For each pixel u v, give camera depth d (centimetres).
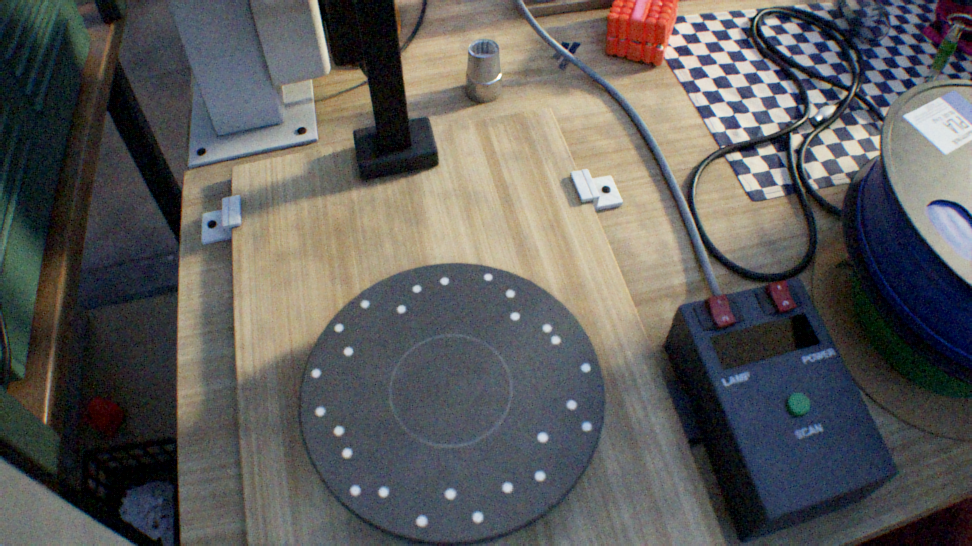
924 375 41.2
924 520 107.6
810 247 48.7
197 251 49.9
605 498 38.0
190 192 53.3
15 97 53.1
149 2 202.0
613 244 49.7
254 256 48.1
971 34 63.3
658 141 55.6
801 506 33.8
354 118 57.6
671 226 50.6
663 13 58.0
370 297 41.8
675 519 37.2
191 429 41.8
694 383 40.6
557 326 40.5
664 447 39.7
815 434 36.0
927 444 40.2
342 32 52.2
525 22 65.1
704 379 39.1
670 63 61.3
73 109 65.6
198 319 46.5
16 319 48.4
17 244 50.5
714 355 39.0
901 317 37.7
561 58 61.8
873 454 35.2
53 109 60.6
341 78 60.7
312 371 39.0
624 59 61.7
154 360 111.3
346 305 41.5
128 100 86.1
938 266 33.9
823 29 64.5
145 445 94.0
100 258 143.9
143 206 152.3
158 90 176.1
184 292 47.8
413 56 62.3
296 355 43.5
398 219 49.7
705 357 39.0
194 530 38.1
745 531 36.4
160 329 114.7
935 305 34.9
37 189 55.4
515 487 35.0
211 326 46.2
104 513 57.9
